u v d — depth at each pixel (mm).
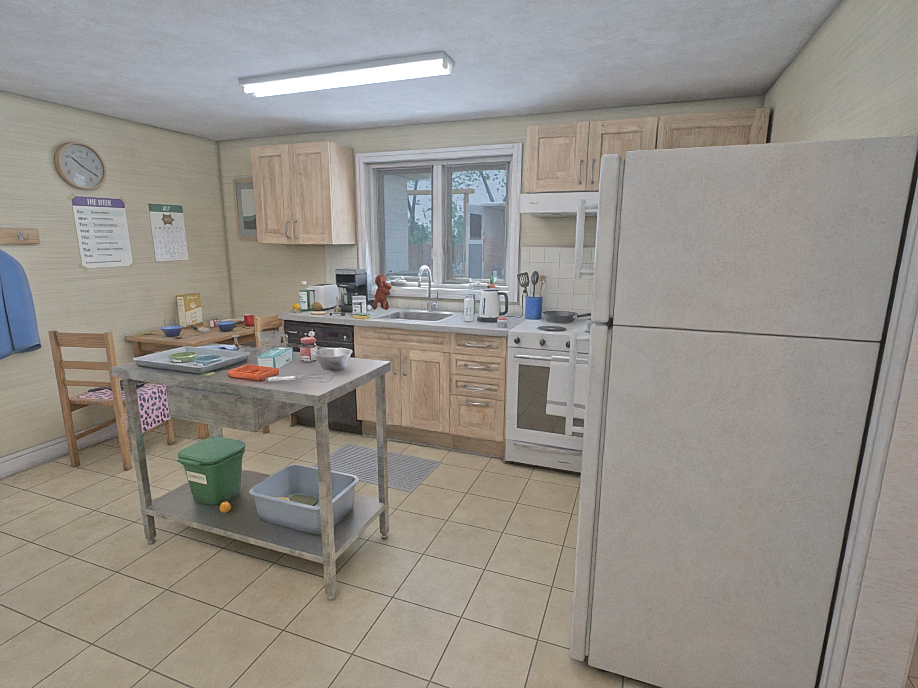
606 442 1495
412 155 3680
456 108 3184
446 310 3817
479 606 1981
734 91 2787
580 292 3427
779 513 1360
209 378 1990
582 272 1458
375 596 2034
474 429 3282
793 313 1256
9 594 2033
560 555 2305
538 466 3179
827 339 1244
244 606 1974
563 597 2034
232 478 2390
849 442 1267
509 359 3034
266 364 2101
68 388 3331
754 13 1831
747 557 1413
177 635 1828
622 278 1387
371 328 3416
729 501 1401
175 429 3793
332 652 1757
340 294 4135
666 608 1529
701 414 1382
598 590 1600
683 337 1360
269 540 2078
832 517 1315
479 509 2694
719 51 2200
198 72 2520
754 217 1246
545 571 2193
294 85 2542
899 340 1140
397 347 3371
